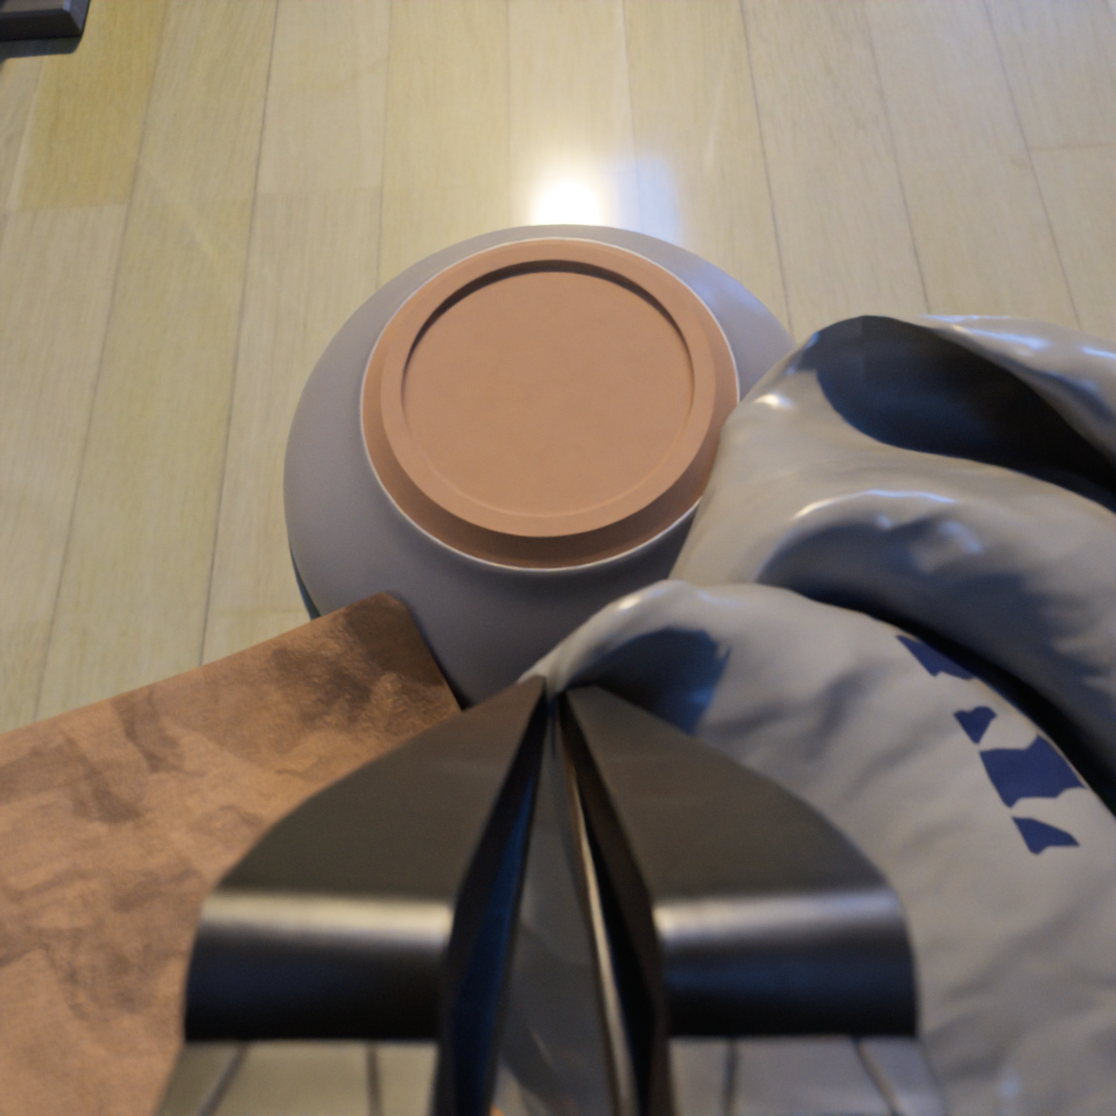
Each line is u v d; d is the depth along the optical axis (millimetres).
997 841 154
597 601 225
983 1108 143
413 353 243
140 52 355
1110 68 328
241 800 245
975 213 307
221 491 281
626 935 107
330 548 246
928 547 174
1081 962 149
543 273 251
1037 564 172
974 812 156
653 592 137
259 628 264
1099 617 173
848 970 67
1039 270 297
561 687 131
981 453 225
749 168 318
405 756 101
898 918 69
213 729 252
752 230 308
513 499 226
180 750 250
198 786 247
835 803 148
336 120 336
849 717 152
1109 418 189
